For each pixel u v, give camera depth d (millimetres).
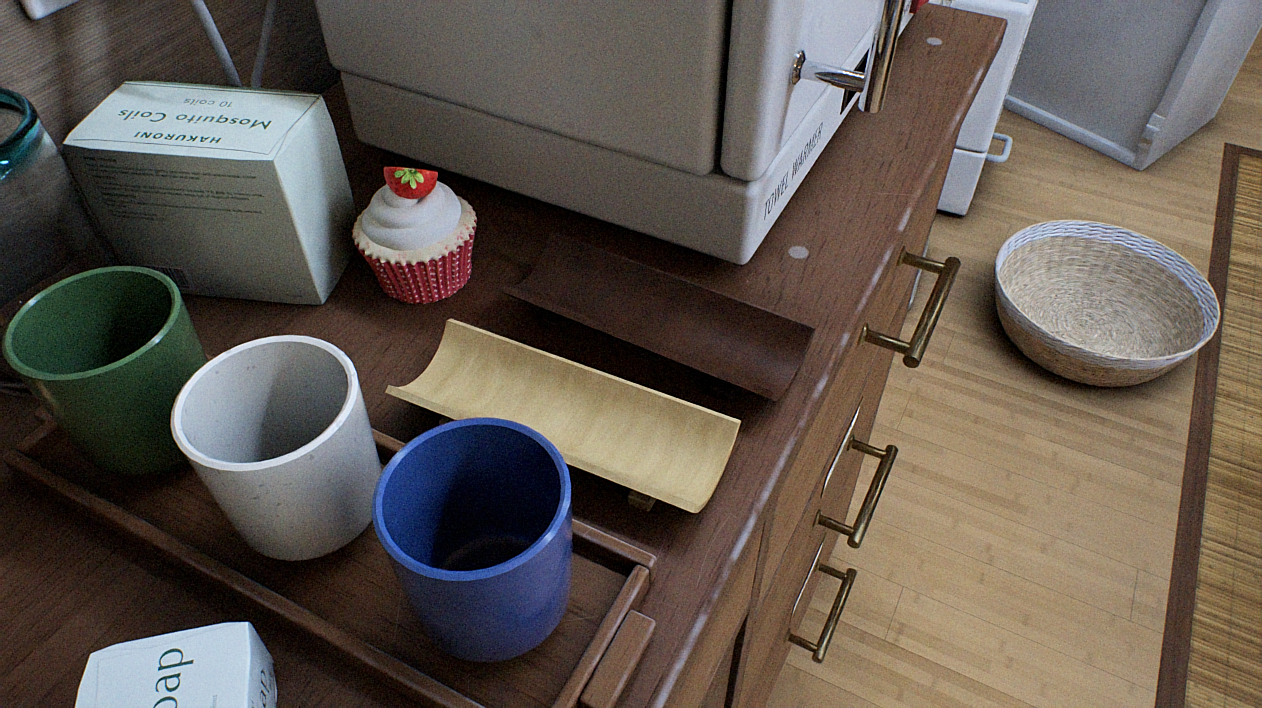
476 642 336
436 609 320
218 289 522
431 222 494
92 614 388
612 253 517
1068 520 1409
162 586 398
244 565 398
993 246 1875
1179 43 1886
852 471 1086
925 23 763
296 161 472
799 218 578
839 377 635
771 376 469
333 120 661
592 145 519
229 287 520
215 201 474
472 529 390
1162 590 1325
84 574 402
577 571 395
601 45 465
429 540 373
